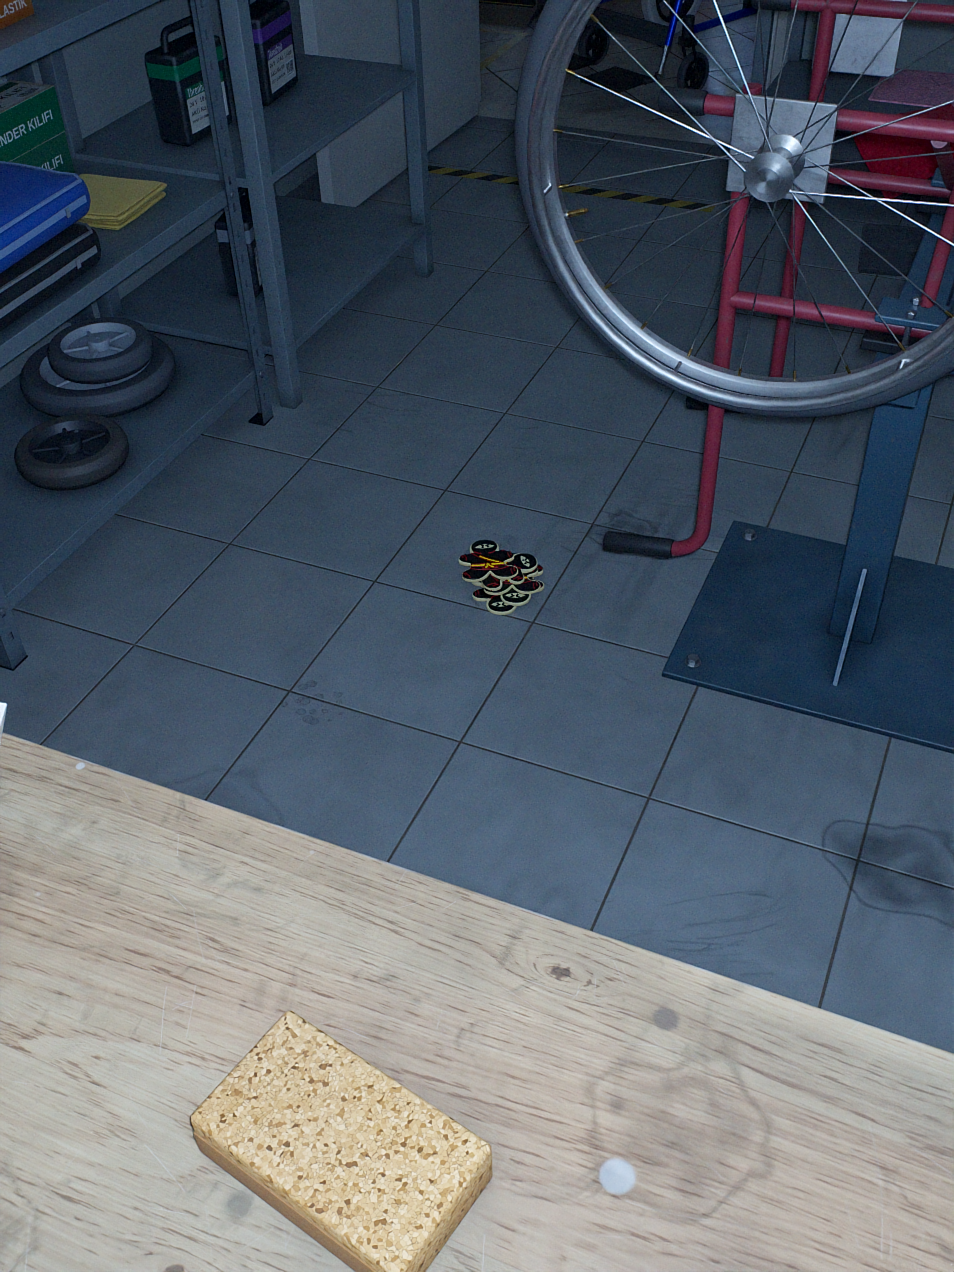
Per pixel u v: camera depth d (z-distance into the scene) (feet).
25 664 6.841
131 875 2.112
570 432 8.424
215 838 2.167
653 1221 1.658
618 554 7.417
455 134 12.611
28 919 2.051
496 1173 1.713
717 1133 1.746
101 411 7.815
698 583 7.194
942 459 8.061
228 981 1.952
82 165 7.865
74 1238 1.663
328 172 10.745
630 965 1.953
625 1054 1.840
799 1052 1.834
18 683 6.728
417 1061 1.841
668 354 5.132
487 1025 1.882
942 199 5.924
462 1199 1.621
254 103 7.405
